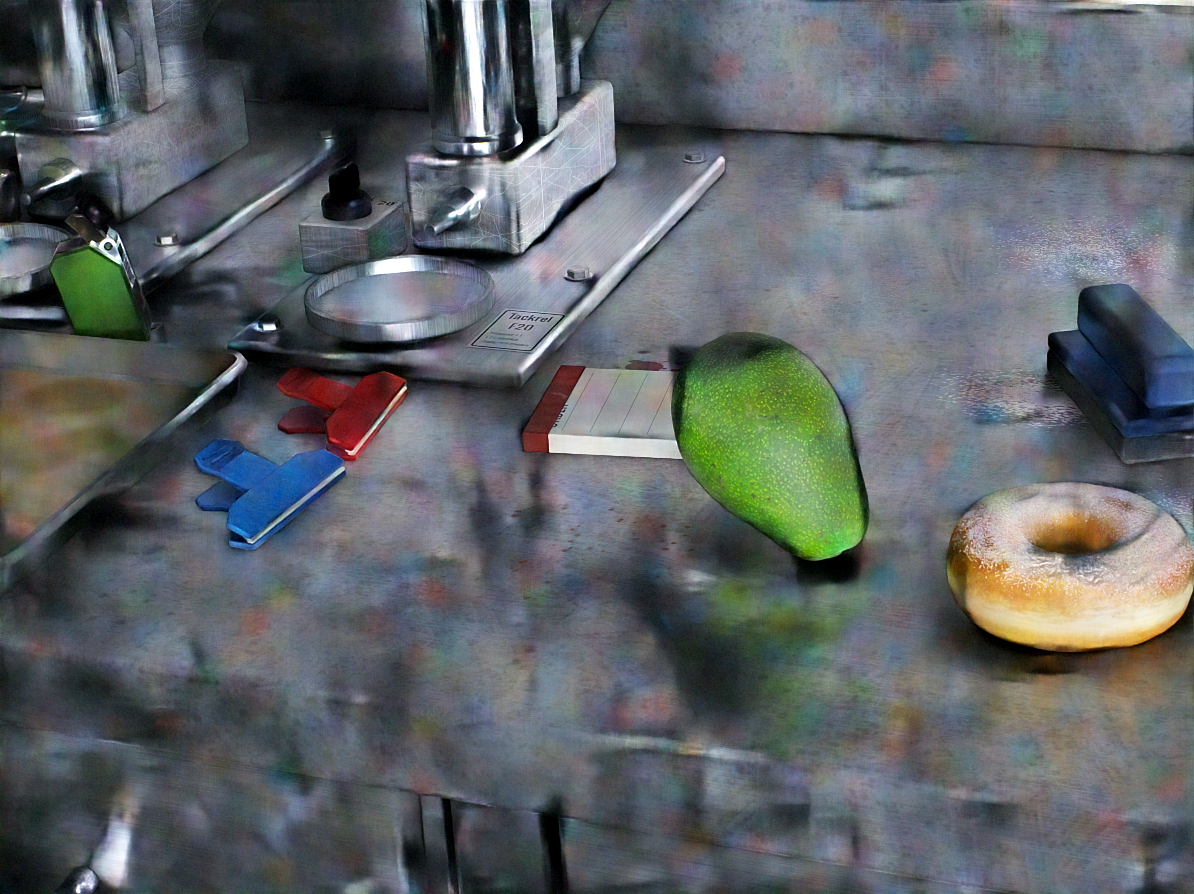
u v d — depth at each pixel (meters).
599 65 1.403
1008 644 0.810
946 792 0.731
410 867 0.862
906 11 1.321
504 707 0.788
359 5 1.443
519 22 1.203
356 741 0.809
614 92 1.407
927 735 0.759
